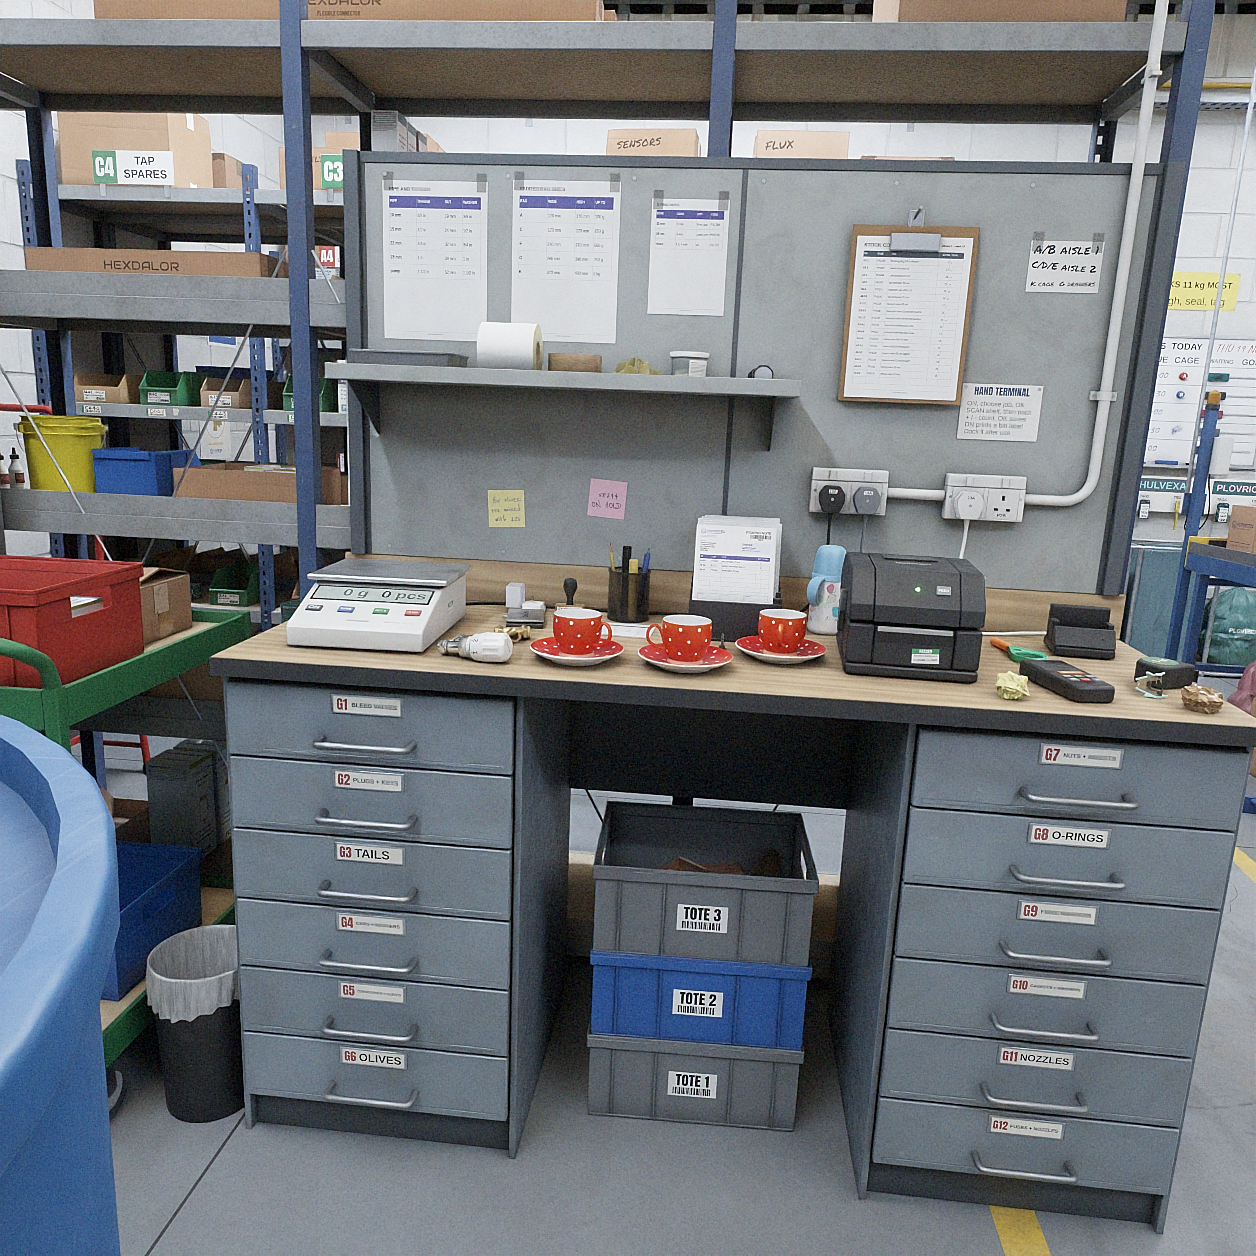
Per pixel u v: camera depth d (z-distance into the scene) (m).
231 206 3.684
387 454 2.012
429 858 1.596
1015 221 1.797
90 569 1.804
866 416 1.897
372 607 1.647
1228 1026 2.201
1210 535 5.613
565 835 2.103
